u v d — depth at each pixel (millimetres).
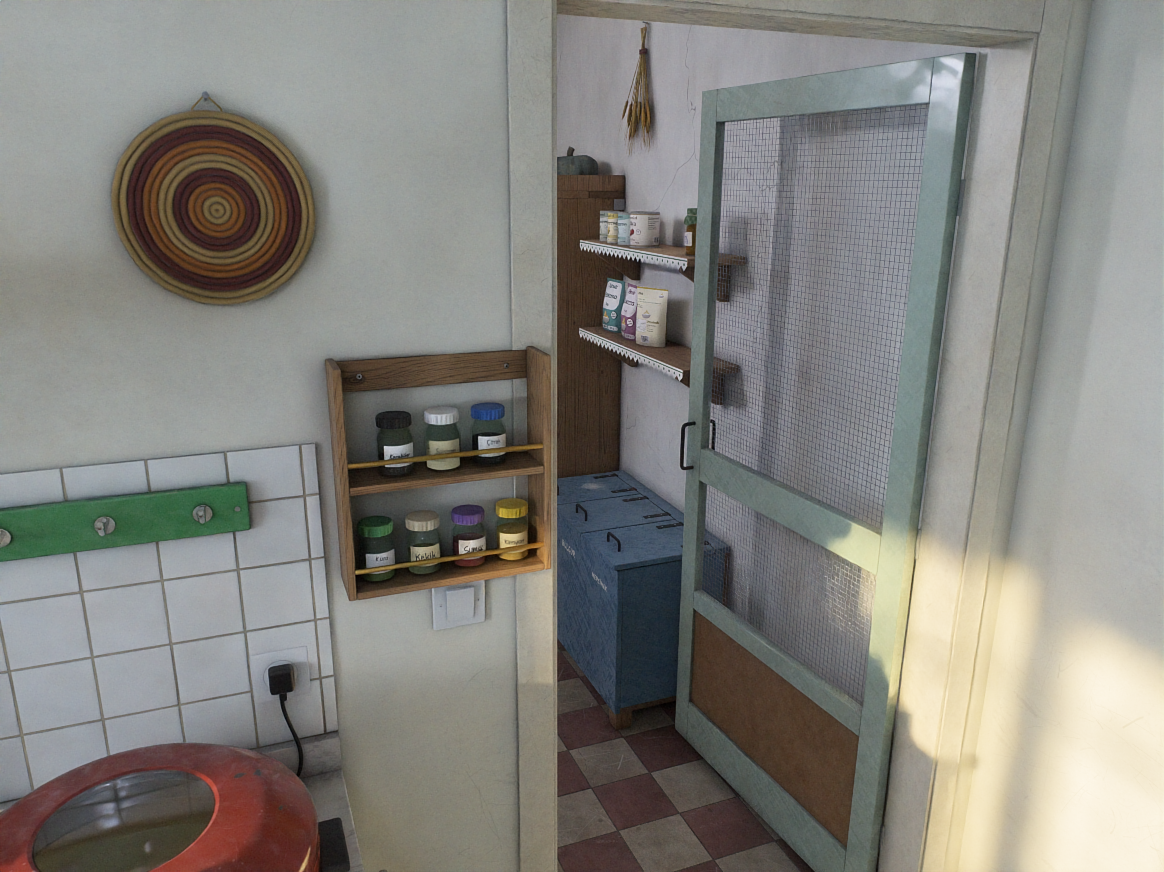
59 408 1136
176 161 1099
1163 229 1507
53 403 1132
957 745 1984
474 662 1467
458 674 1462
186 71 1091
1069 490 1730
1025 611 1858
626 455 3701
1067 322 1697
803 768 2386
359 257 1226
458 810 1533
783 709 2437
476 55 1214
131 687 1258
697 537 2728
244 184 1135
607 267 3512
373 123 1187
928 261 1792
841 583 2431
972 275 1735
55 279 1097
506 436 1381
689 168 2978
